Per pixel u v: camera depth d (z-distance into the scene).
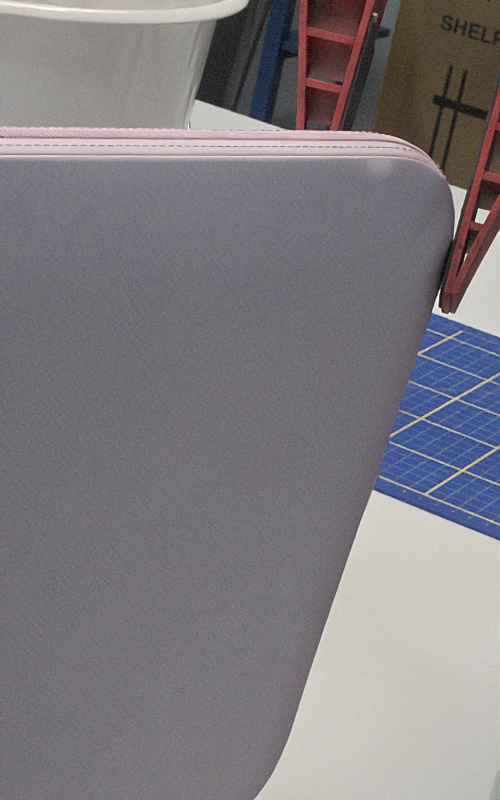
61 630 0.579
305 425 0.609
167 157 0.532
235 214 0.552
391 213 0.593
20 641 0.570
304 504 0.626
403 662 1.009
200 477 0.588
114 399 0.550
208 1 1.070
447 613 1.066
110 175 0.519
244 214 0.554
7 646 0.567
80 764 0.612
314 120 0.658
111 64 0.954
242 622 0.633
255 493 0.608
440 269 0.625
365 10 0.641
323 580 0.656
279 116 3.541
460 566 1.119
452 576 1.106
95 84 0.954
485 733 0.963
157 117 0.996
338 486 0.635
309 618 0.660
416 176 0.598
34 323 0.518
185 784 0.653
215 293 0.557
